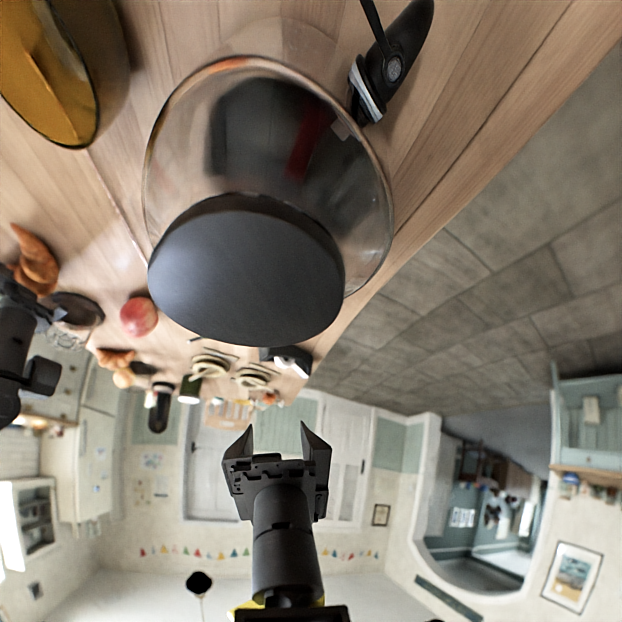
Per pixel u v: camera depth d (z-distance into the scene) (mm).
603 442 700
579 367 617
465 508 4239
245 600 2503
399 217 90
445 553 4328
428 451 2898
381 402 2825
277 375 646
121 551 2394
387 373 1941
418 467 3066
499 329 789
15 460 742
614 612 553
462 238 315
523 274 329
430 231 97
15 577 755
